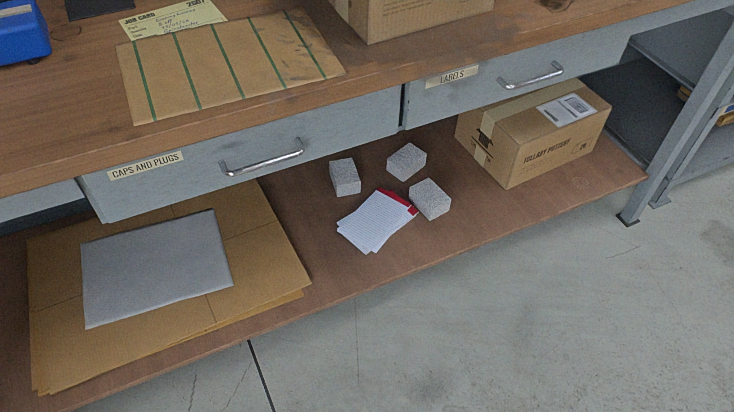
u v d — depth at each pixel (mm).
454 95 935
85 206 1513
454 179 1596
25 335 1255
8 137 693
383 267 1393
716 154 1825
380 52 827
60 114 724
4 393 1168
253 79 777
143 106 735
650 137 1874
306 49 827
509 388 1418
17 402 1156
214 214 1456
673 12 1058
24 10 765
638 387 1426
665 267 1672
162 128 709
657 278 1646
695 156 1817
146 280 1318
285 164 874
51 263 1350
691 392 1420
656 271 1662
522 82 941
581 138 1583
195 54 814
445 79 896
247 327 1278
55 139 693
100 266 1344
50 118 718
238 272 1342
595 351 1489
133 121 716
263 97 754
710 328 1541
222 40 838
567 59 1001
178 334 1233
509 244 1718
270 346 1482
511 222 1495
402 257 1414
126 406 1371
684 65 1586
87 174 725
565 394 1411
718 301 1598
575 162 1650
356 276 1374
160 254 1369
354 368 1446
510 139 1458
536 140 1458
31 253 1368
